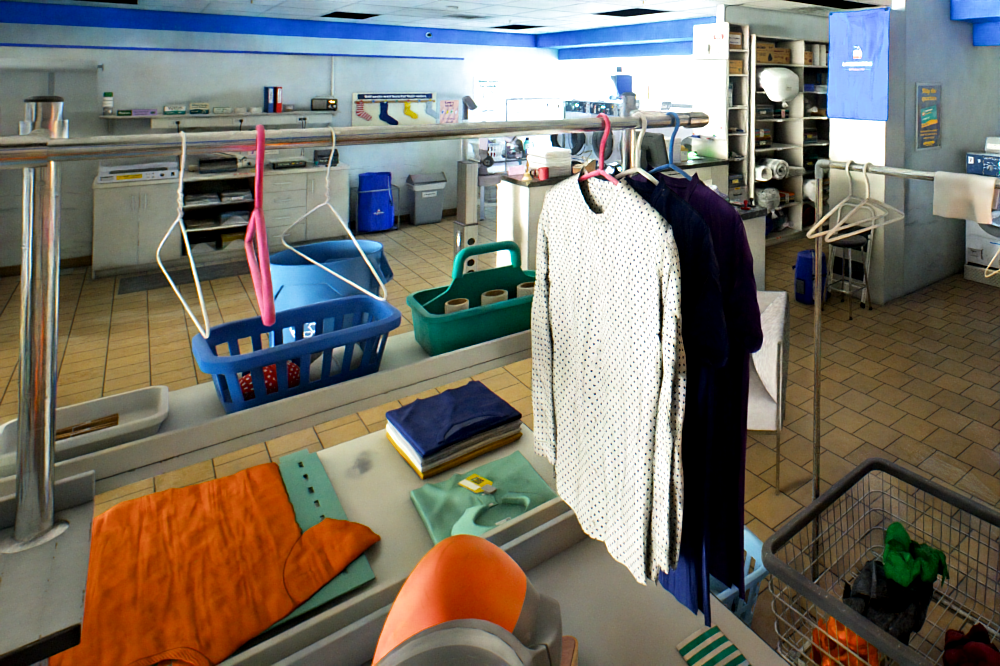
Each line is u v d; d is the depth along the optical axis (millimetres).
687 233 1048
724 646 1125
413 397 3723
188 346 4391
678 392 939
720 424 1087
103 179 5833
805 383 3945
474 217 5003
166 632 1112
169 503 1447
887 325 4901
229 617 1142
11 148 623
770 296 3514
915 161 5727
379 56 8014
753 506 2800
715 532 1105
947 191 1602
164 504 1443
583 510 1125
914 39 5715
